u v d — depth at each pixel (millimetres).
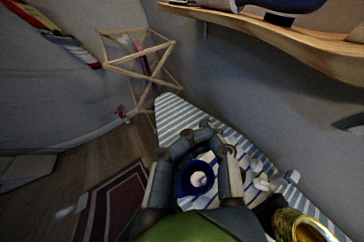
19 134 840
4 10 563
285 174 281
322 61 77
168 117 477
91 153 1055
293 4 97
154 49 489
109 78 898
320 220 283
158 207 55
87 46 696
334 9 132
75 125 960
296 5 97
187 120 477
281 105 289
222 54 367
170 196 78
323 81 172
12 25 584
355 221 270
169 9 216
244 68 329
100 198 837
